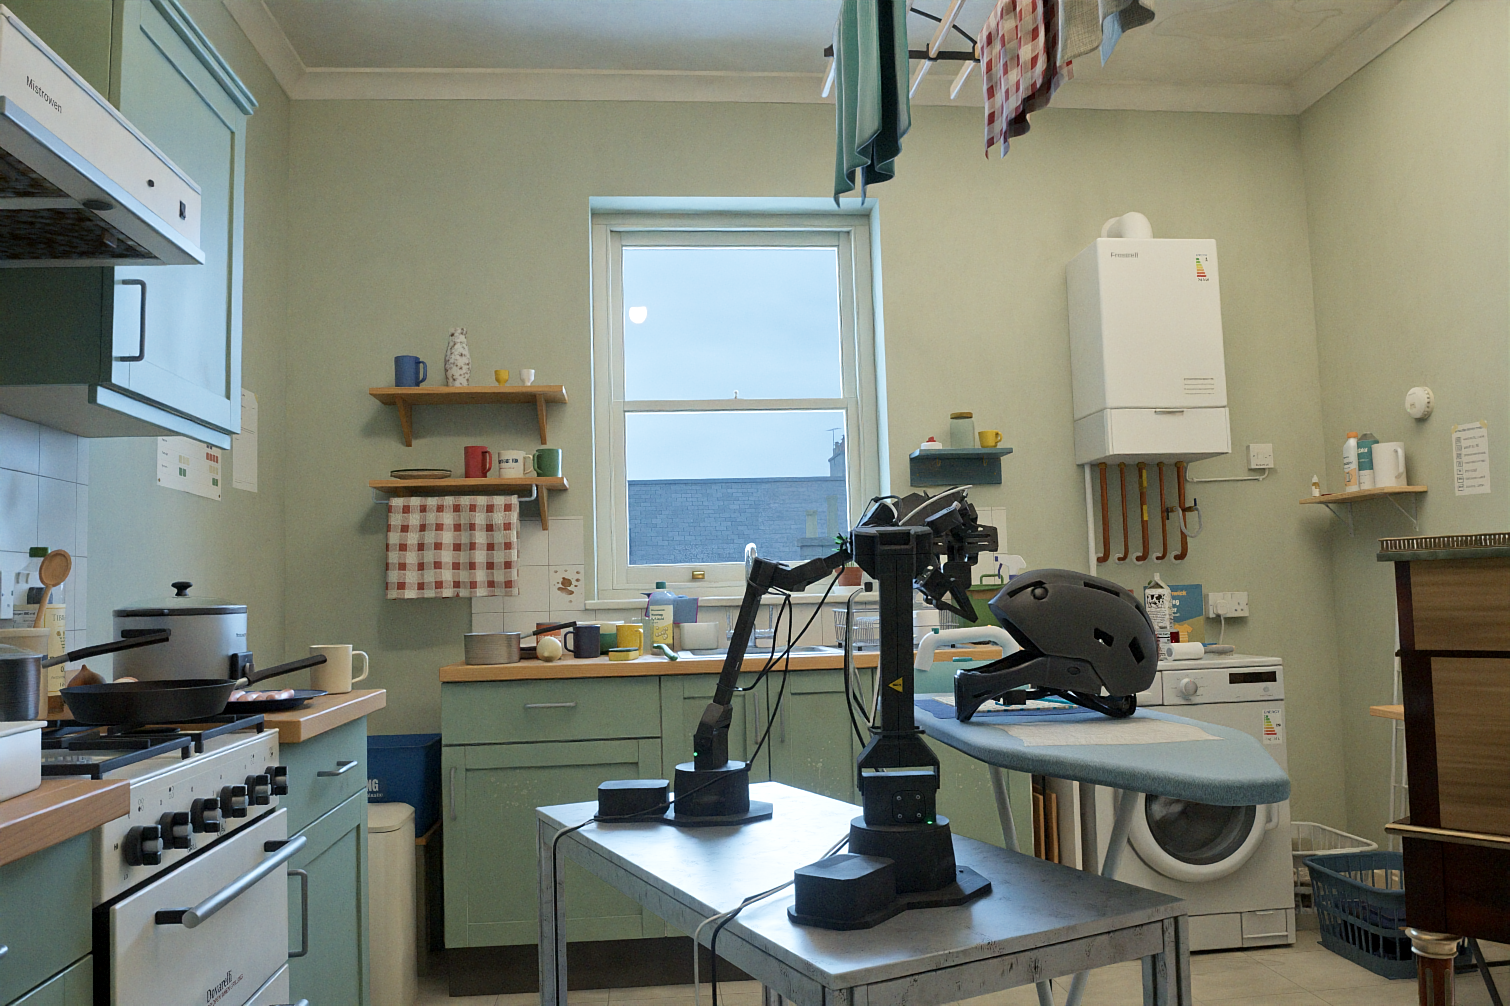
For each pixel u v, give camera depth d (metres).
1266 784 1.183
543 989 1.990
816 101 3.975
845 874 1.276
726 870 1.535
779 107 3.970
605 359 4.013
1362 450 3.671
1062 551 3.940
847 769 3.217
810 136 3.972
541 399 3.652
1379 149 3.704
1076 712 1.846
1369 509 3.813
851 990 1.113
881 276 3.957
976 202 4.012
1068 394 3.988
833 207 4.064
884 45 2.239
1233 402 4.046
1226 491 4.017
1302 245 4.123
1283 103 4.138
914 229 3.981
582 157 3.887
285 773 1.700
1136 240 3.741
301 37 3.544
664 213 4.076
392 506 3.527
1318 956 3.213
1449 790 1.462
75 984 1.129
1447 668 1.470
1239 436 4.038
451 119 3.853
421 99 3.845
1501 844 1.400
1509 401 3.162
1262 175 4.130
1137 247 3.739
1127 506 3.976
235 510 3.241
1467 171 3.300
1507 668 1.414
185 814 1.328
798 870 1.302
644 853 1.651
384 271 3.790
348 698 2.161
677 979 3.179
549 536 3.765
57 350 1.795
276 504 3.609
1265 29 3.662
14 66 1.268
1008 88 2.368
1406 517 3.622
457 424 3.773
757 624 3.808
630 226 4.058
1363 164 3.792
